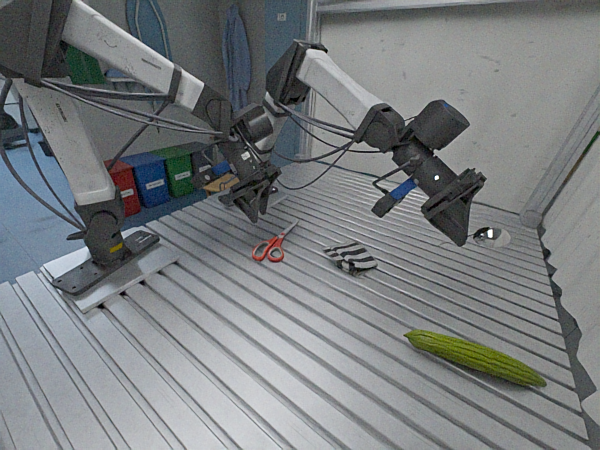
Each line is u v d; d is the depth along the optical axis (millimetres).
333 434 311
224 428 311
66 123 384
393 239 679
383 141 453
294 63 499
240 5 2445
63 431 303
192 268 549
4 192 2523
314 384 360
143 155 2345
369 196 903
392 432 316
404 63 858
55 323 422
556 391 366
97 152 433
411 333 410
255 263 572
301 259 604
